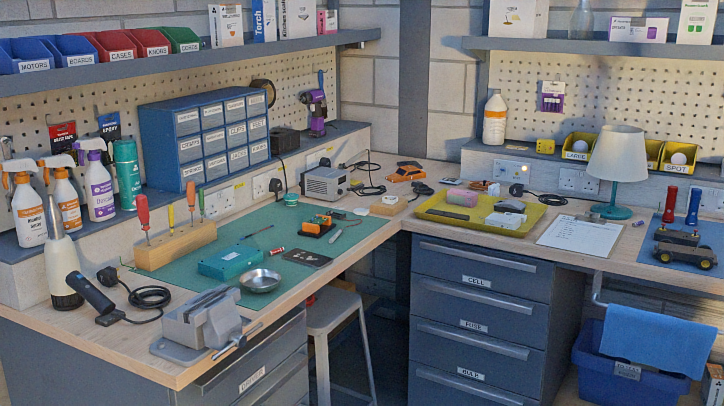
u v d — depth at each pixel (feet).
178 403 4.445
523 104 8.266
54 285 4.967
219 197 6.863
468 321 7.074
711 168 7.249
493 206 7.352
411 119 9.352
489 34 7.614
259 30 7.127
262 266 5.830
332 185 7.454
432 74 8.975
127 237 5.891
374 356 9.603
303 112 9.020
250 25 7.960
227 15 6.539
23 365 5.415
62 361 5.053
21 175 5.000
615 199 7.484
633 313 5.941
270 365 5.394
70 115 5.766
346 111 9.895
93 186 5.569
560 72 7.910
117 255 5.822
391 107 9.481
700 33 6.485
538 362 6.776
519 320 6.747
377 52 9.322
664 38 6.699
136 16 6.433
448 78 8.869
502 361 7.003
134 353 4.474
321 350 6.394
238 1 7.702
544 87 7.891
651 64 7.361
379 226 6.779
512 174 8.020
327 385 6.504
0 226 5.353
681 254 5.810
